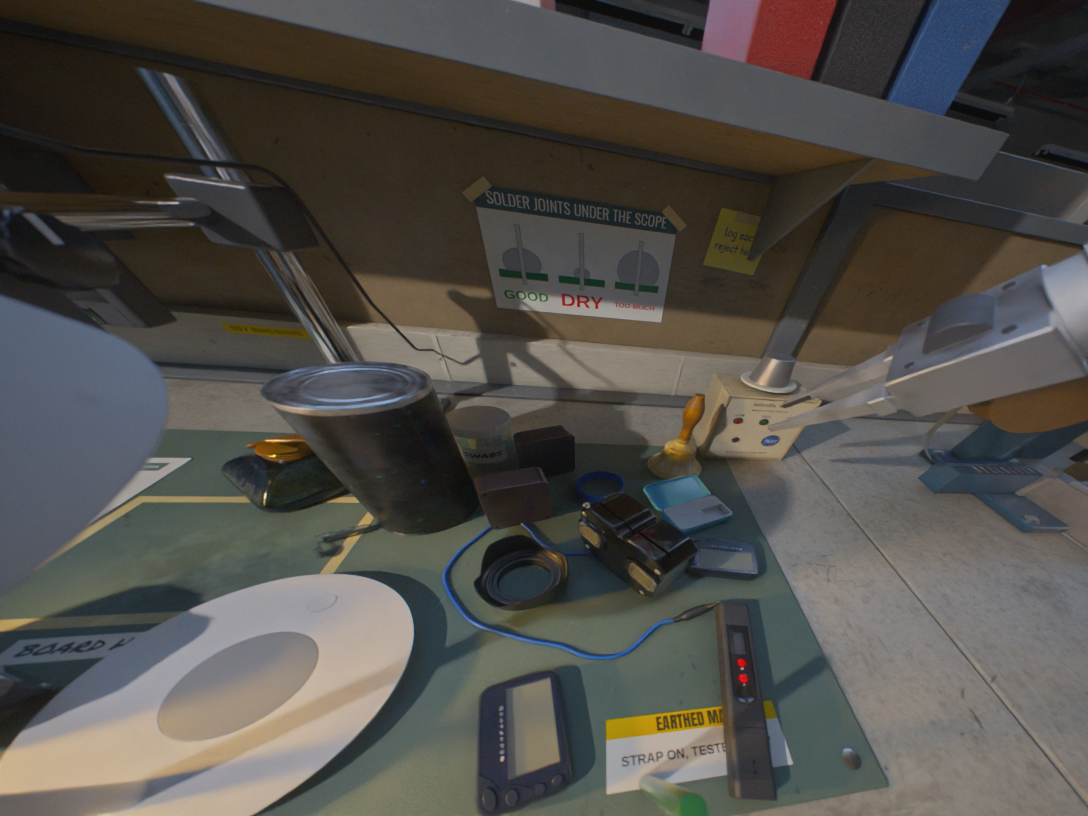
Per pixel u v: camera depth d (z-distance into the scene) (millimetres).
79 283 186
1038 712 301
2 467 76
